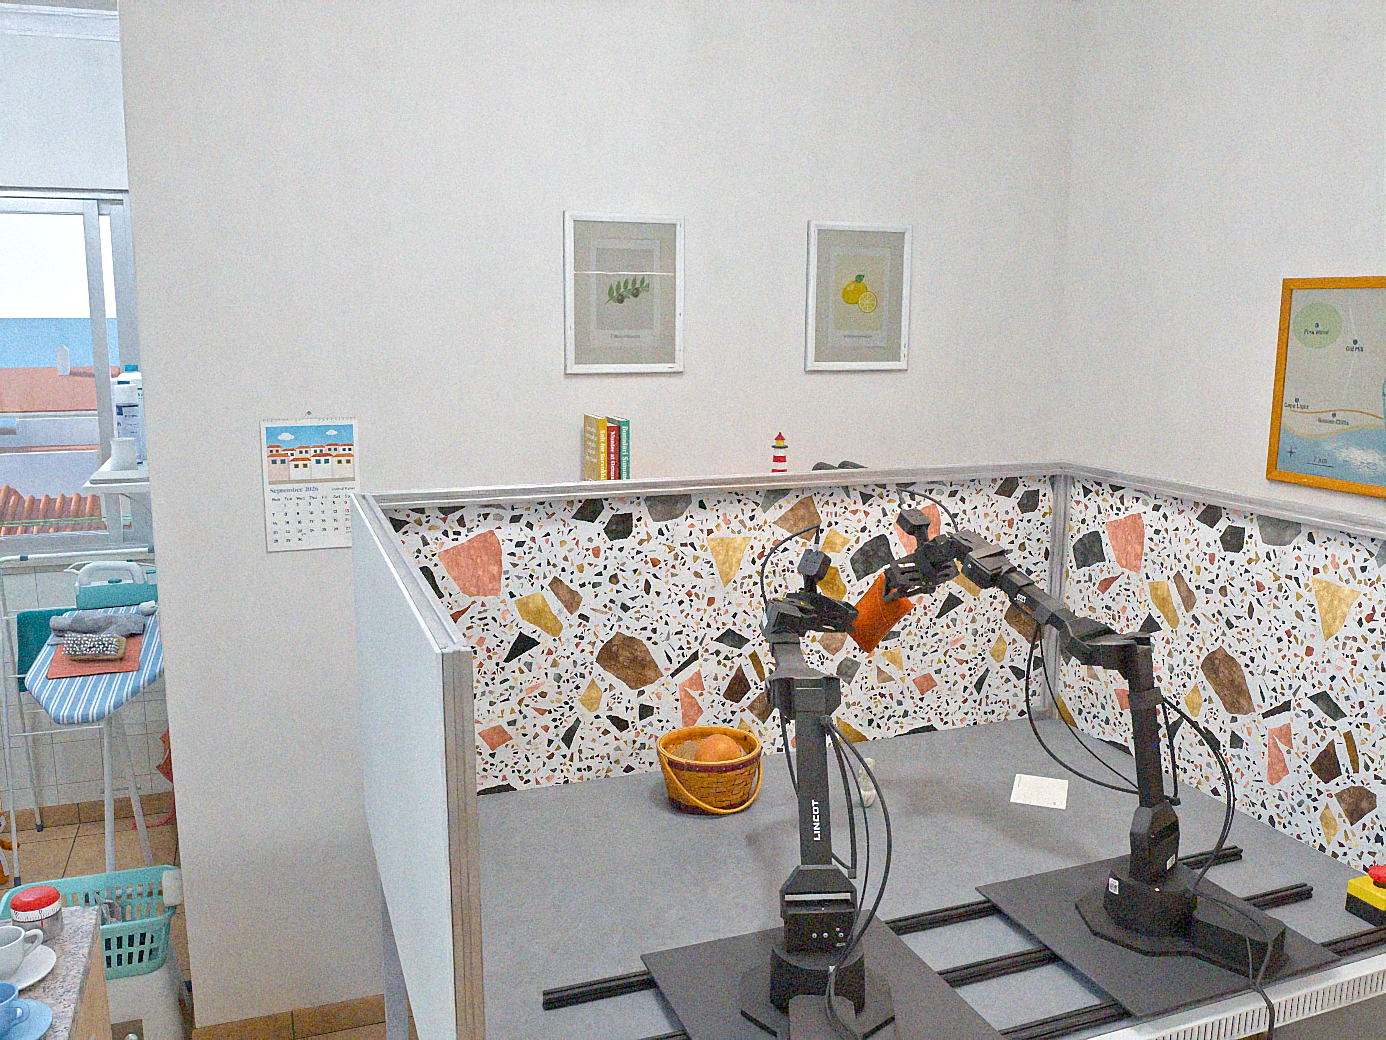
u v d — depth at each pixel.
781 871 1.964
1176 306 2.831
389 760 1.635
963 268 3.094
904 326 3.037
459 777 1.141
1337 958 1.642
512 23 2.567
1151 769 1.711
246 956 2.700
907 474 2.468
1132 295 2.971
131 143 2.334
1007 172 3.094
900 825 2.145
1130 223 2.962
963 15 2.968
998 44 3.019
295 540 2.580
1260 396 2.606
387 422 2.615
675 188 2.768
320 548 2.608
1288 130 2.488
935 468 2.483
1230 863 1.992
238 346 2.474
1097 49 3.033
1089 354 3.140
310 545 2.594
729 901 1.862
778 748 2.493
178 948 3.161
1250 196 2.597
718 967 1.624
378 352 2.582
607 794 2.277
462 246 2.610
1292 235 2.497
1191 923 1.709
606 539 2.271
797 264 2.916
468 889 1.161
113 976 2.622
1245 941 1.606
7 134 3.522
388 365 2.595
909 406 3.104
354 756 2.715
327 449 2.573
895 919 1.768
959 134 3.022
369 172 2.511
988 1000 1.590
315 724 2.670
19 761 3.831
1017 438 3.249
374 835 2.000
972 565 1.878
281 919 2.716
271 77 2.408
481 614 2.205
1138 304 2.953
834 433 3.035
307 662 2.639
